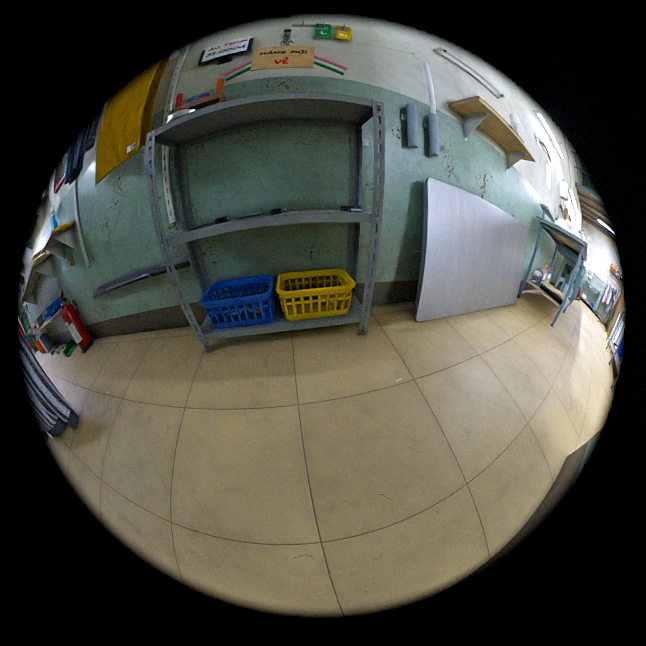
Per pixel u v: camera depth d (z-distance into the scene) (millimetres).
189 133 273
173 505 168
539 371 423
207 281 682
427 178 510
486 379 486
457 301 793
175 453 304
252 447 372
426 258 656
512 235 670
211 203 506
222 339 720
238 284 701
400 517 204
